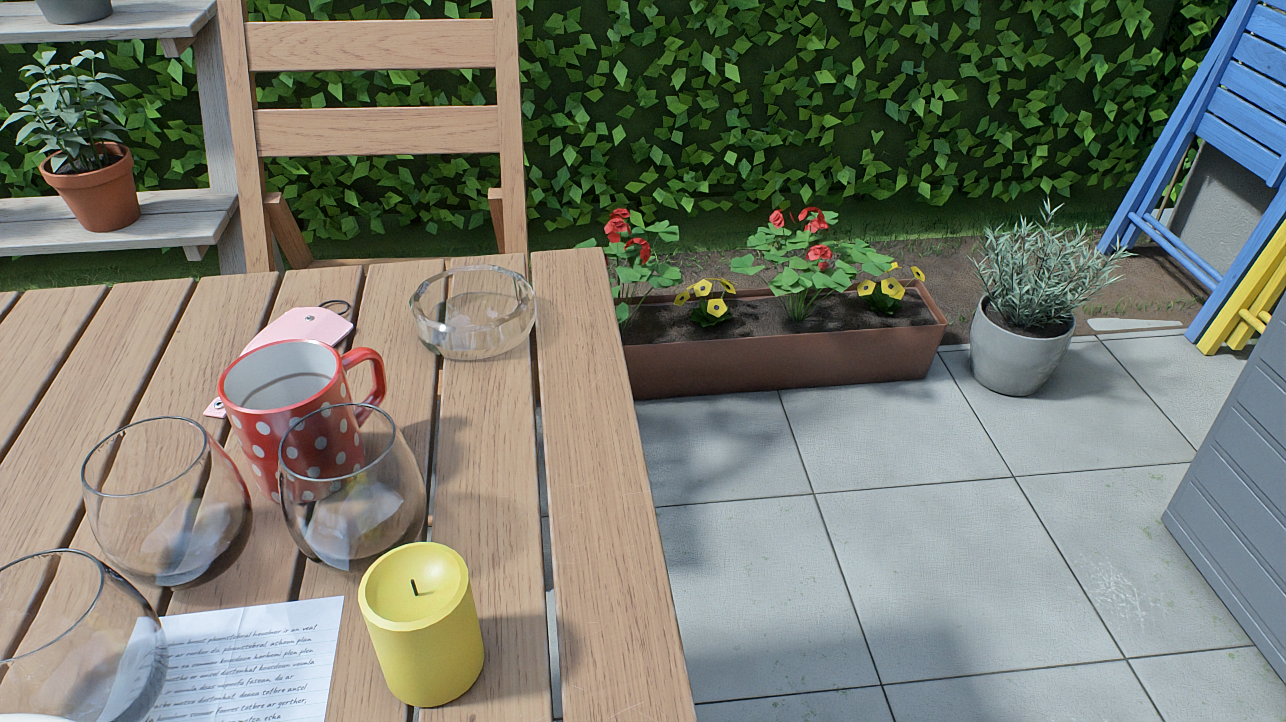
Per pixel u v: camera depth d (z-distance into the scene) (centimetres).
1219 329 192.2
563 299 83.1
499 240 139.8
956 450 171.8
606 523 60.7
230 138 138.6
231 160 139.0
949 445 172.9
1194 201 221.2
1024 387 181.7
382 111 128.4
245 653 52.5
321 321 78.1
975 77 216.0
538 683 50.9
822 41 204.6
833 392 185.9
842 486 164.1
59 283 220.8
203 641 53.2
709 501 161.3
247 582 56.7
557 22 193.9
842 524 156.6
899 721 126.5
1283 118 180.8
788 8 200.3
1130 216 222.4
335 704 49.9
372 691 50.5
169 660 52.1
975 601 143.4
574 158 212.4
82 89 194.0
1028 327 178.0
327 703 49.9
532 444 67.1
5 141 199.2
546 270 87.2
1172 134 209.9
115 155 130.8
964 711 127.8
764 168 225.2
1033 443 173.3
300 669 51.6
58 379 73.5
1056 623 140.0
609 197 220.5
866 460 169.6
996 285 173.2
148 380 74.5
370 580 47.3
